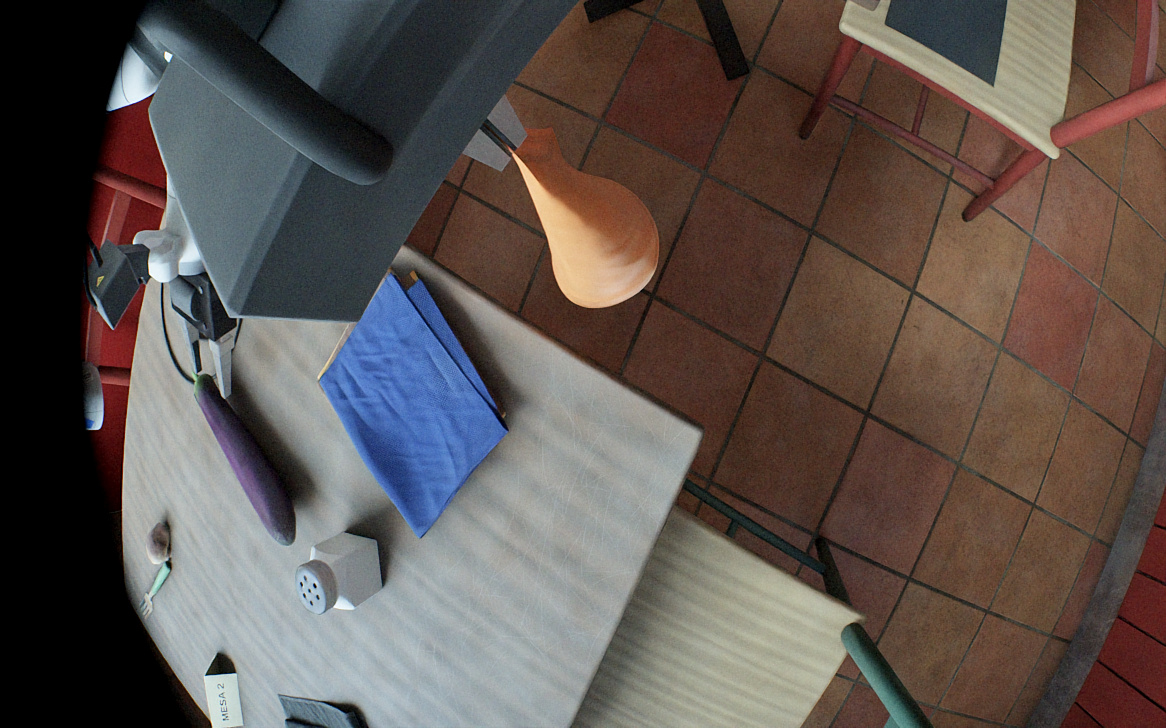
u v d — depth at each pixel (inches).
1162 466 42.73
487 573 17.85
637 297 47.87
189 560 17.89
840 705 45.95
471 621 17.76
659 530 17.91
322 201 2.18
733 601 28.82
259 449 17.46
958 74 30.00
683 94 48.63
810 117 43.78
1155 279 47.37
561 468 17.99
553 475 17.98
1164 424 44.63
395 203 2.78
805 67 48.64
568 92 48.78
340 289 2.72
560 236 12.69
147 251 11.57
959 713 45.71
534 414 18.08
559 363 18.15
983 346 47.34
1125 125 48.18
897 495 46.86
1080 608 45.89
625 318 47.80
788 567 46.69
